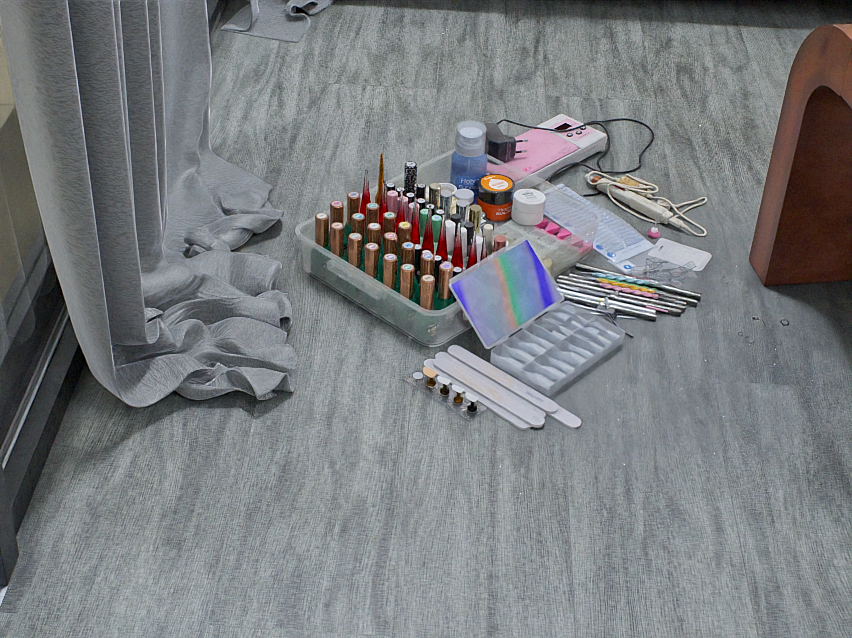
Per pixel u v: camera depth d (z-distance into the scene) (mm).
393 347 1799
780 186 1865
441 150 2221
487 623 1430
